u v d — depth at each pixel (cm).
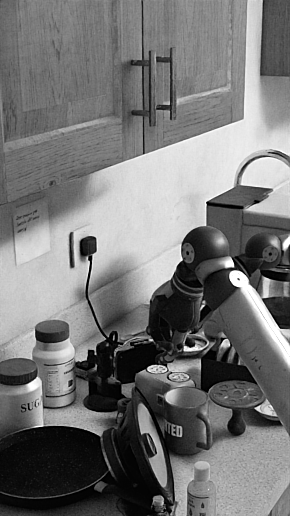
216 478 138.8
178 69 148.9
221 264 126.4
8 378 147.4
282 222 175.4
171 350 137.5
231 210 180.4
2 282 164.9
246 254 164.7
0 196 109.2
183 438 144.4
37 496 132.7
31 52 110.7
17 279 169.1
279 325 187.5
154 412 160.5
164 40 143.9
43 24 112.1
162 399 157.3
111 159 132.8
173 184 225.5
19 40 108.1
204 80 159.8
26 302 173.1
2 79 107.3
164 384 156.6
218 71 164.3
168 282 137.9
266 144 283.8
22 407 148.5
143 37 136.0
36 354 159.9
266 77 274.4
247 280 126.3
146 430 141.8
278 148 295.0
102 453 144.6
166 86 146.8
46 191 173.5
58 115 118.9
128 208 205.5
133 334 194.6
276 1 259.1
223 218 182.0
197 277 129.7
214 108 164.8
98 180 191.0
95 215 192.2
